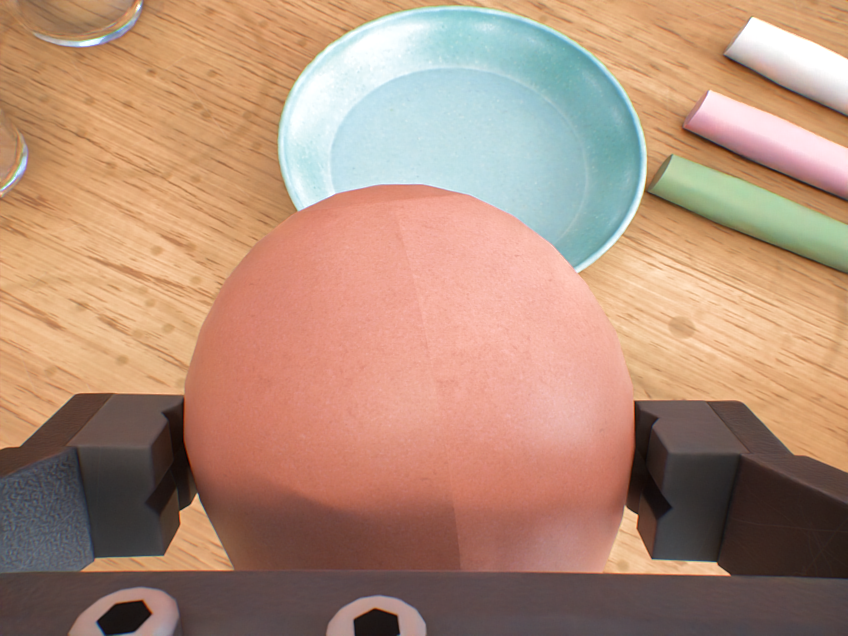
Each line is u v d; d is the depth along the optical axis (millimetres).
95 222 297
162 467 90
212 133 314
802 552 82
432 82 326
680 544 92
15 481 80
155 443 88
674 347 300
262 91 323
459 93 326
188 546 261
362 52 314
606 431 83
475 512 75
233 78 324
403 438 73
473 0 348
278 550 79
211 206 304
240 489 79
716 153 331
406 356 74
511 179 314
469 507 74
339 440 73
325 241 82
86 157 306
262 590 52
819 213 306
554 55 320
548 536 79
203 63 325
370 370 74
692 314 305
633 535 274
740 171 329
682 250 314
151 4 333
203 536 263
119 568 257
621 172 306
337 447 73
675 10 355
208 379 83
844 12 361
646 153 299
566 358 80
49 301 286
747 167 330
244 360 79
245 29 332
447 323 75
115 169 305
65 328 283
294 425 75
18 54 319
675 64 345
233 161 311
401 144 315
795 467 84
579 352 81
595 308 90
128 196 302
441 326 75
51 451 84
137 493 88
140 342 283
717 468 88
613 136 312
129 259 293
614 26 349
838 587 54
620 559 271
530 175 315
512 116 324
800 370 301
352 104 319
